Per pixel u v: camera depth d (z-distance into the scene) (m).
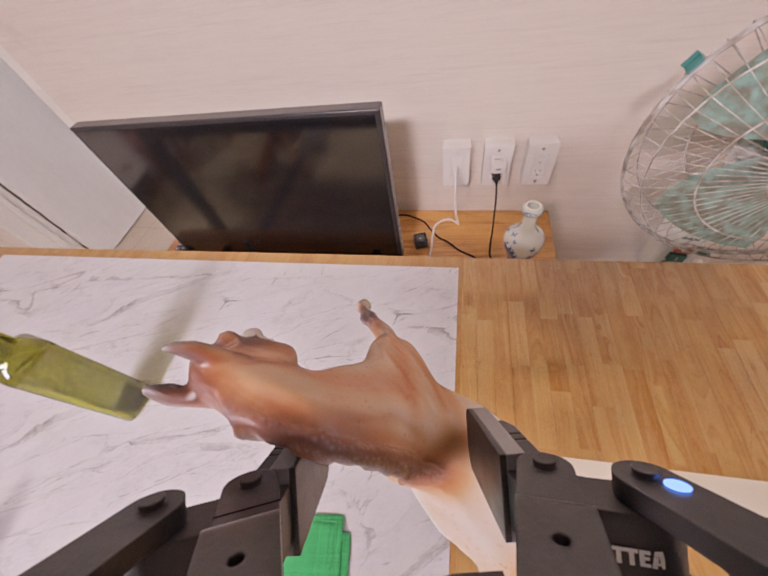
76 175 1.879
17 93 1.618
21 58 0.877
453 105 0.804
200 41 0.773
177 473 0.371
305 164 0.703
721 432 0.324
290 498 0.080
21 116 1.633
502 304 0.442
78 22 0.780
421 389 0.118
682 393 0.349
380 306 0.466
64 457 0.400
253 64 0.797
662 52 0.656
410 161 0.954
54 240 1.802
